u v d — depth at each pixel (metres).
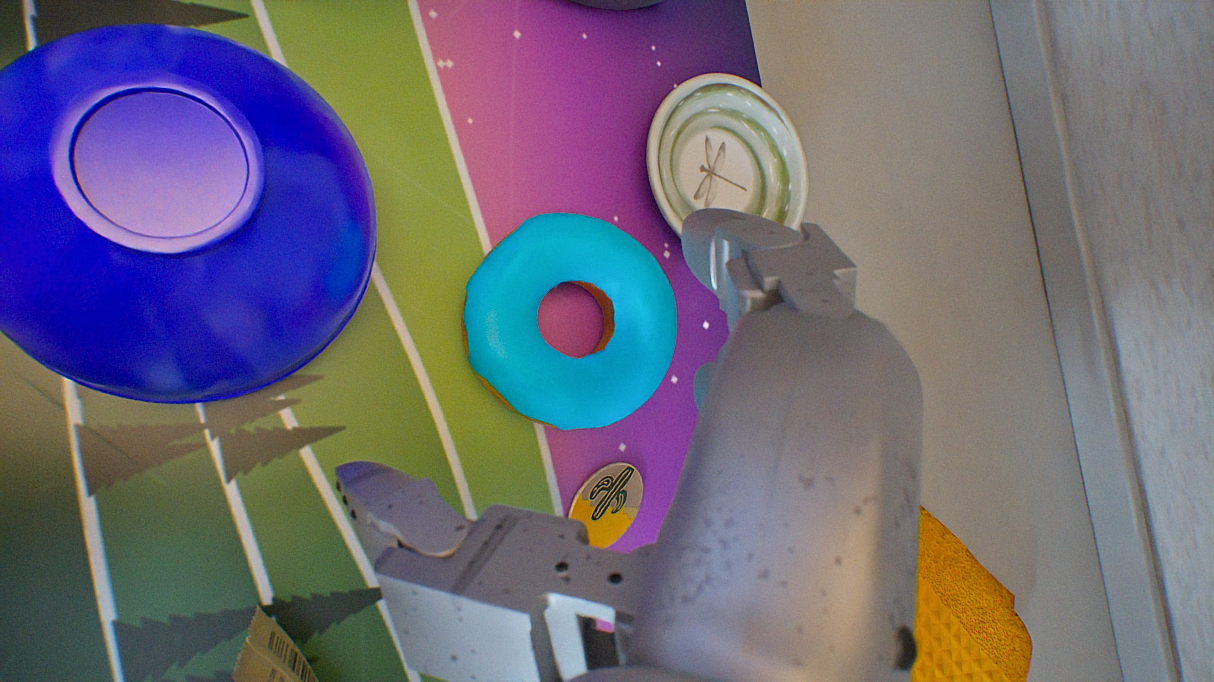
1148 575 0.463
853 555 0.099
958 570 0.399
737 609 0.098
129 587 0.254
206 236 0.191
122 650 0.251
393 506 0.152
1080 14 0.466
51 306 0.199
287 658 0.251
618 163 0.353
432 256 0.310
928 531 0.396
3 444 0.242
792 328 0.136
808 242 0.182
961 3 0.478
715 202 0.366
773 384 0.123
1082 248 0.463
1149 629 0.467
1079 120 0.477
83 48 0.207
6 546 0.240
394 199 0.305
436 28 0.319
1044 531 0.468
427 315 0.307
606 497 0.332
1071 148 0.484
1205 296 0.432
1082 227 0.464
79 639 0.247
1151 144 0.443
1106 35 0.455
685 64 0.376
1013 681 0.414
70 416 0.251
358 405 0.292
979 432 0.450
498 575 0.130
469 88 0.324
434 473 0.302
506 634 0.126
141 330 0.205
